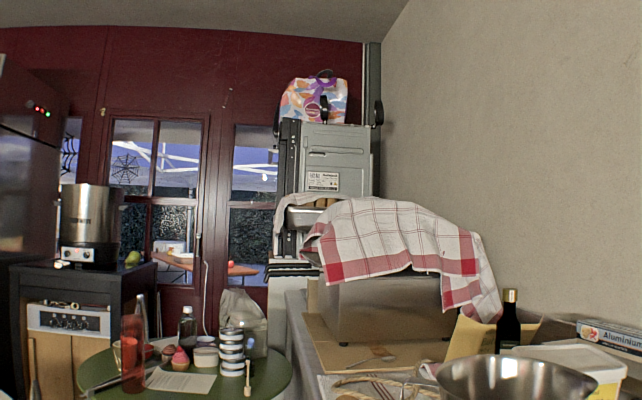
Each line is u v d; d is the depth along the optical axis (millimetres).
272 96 2609
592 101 840
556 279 940
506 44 1210
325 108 2045
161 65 2497
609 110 786
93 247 1811
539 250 1020
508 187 1190
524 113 1116
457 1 1564
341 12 2353
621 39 739
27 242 1879
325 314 1178
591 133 844
